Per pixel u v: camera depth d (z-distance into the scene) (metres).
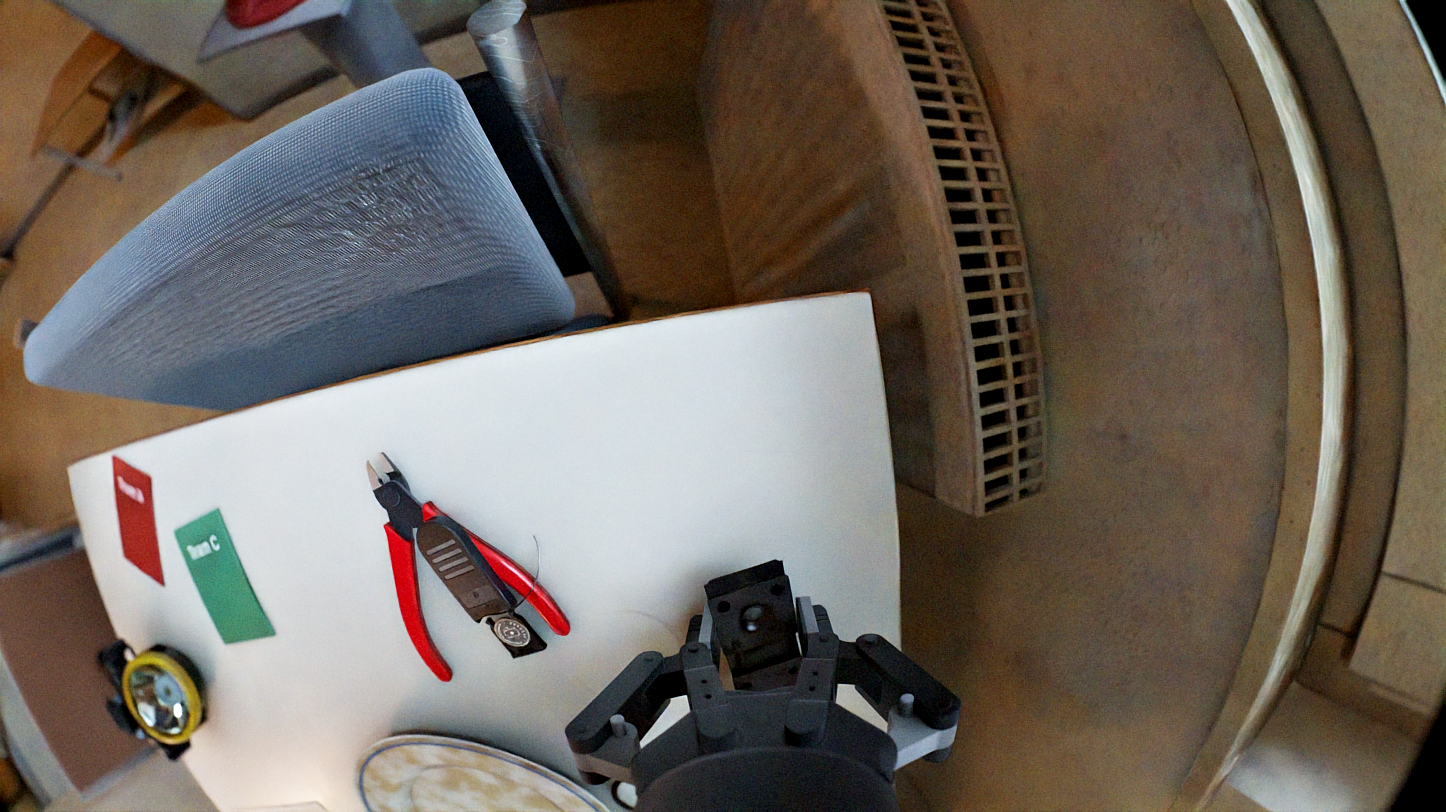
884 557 0.239
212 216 0.104
